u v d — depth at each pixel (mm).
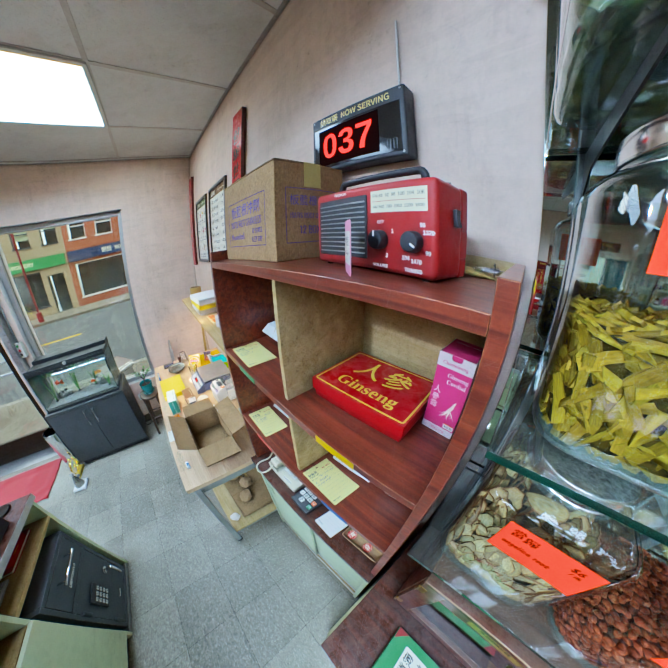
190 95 838
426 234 229
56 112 575
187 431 975
